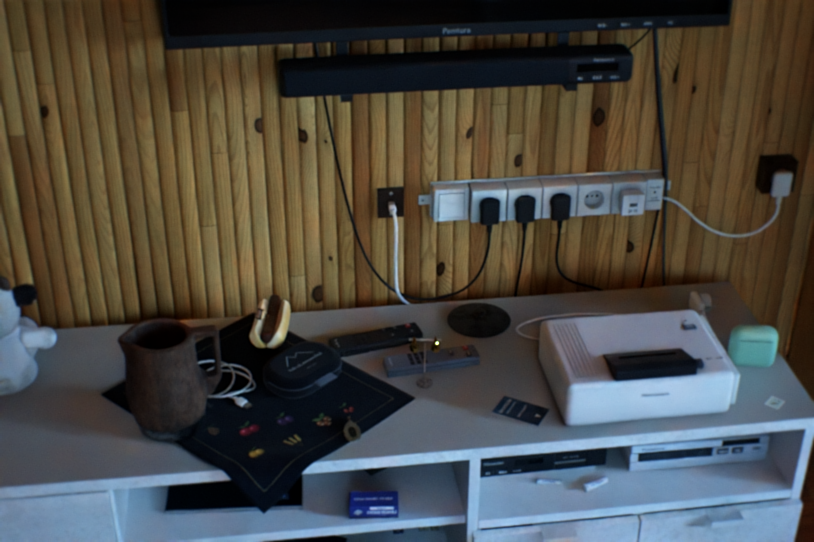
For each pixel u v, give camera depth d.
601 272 2.444
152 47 2.080
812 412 2.064
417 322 2.305
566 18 2.040
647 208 2.335
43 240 2.246
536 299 2.377
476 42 2.159
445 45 2.151
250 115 2.169
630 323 2.137
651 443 2.178
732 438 2.190
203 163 2.205
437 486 2.169
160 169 2.200
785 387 2.126
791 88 2.289
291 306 2.390
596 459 2.204
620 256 2.431
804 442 2.103
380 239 2.336
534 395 2.107
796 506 2.157
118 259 2.283
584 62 2.040
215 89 2.135
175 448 1.980
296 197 2.266
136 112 2.138
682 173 2.357
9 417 2.048
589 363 2.030
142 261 2.291
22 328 2.125
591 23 2.051
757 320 2.561
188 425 1.978
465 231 2.353
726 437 2.192
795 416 2.054
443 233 2.348
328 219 2.299
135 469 1.934
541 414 2.059
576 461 2.199
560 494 2.151
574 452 2.187
